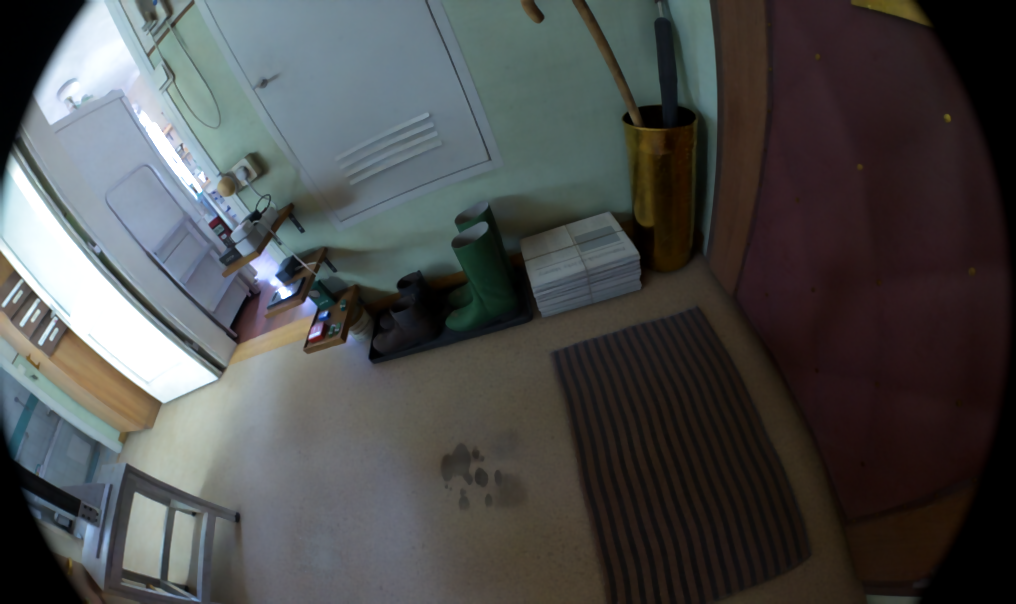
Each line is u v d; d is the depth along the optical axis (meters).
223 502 0.836
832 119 0.259
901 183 0.179
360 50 0.584
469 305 1.005
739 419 0.586
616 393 0.742
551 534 0.579
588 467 0.647
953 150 0.089
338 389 1.042
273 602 0.555
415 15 0.545
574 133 0.805
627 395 0.729
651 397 0.704
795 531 0.380
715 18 0.404
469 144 0.805
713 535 0.459
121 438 1.395
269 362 1.292
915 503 0.159
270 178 0.778
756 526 0.430
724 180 0.641
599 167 0.885
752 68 0.381
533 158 0.853
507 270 1.013
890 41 0.104
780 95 0.346
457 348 0.998
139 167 0.964
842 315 0.352
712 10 0.396
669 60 0.583
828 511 0.368
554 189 0.930
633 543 0.511
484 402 0.846
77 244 0.612
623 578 0.467
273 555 0.666
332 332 0.984
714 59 0.488
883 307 0.261
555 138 0.814
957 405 0.119
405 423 0.874
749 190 0.557
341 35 0.546
